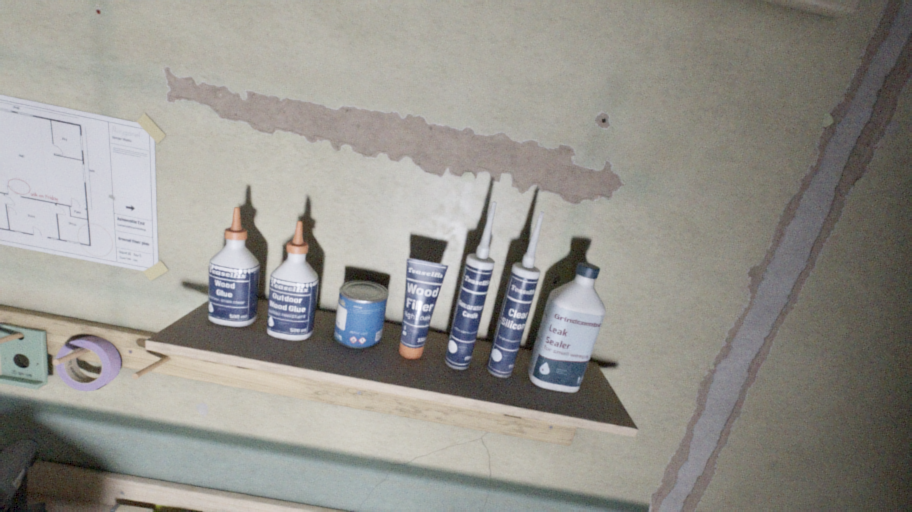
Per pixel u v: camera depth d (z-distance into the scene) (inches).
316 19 24.93
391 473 35.91
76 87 26.39
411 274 25.63
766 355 31.60
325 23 24.99
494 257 29.50
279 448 35.26
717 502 36.29
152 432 34.96
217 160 27.69
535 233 24.61
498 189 27.97
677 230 28.64
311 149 27.35
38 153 27.69
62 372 30.51
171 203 28.67
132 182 28.20
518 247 29.23
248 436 34.92
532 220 28.60
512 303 25.38
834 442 34.04
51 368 33.12
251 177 28.01
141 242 29.55
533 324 31.12
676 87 25.77
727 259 29.24
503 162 27.40
